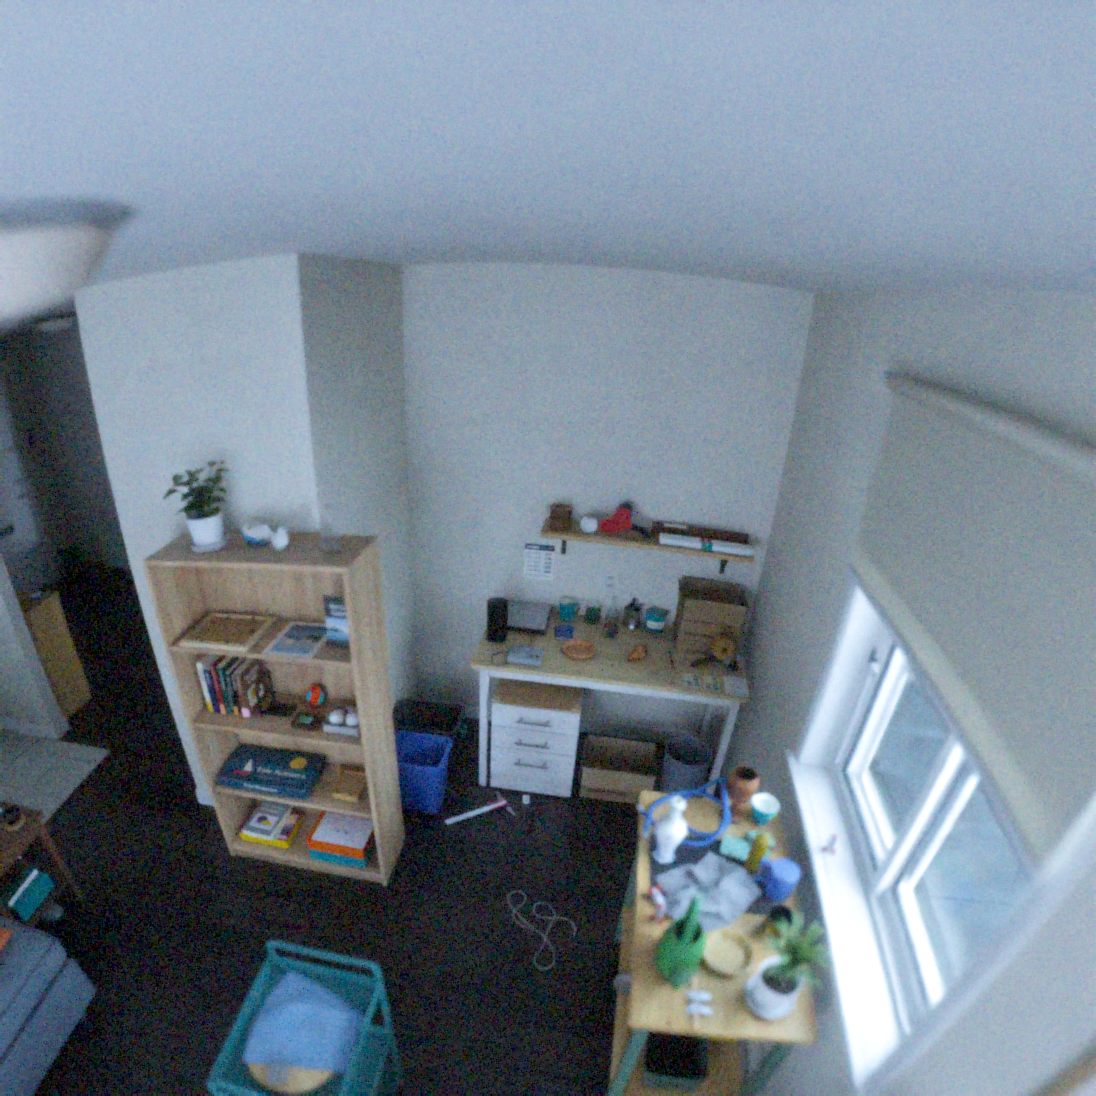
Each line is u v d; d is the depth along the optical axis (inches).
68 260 24.75
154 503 88.69
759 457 106.37
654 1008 61.53
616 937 104.23
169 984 94.90
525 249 68.38
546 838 123.78
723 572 121.16
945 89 9.67
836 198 23.12
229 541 85.62
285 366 73.64
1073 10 5.38
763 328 92.65
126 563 229.53
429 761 127.64
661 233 45.05
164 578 85.93
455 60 12.26
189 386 76.72
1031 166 12.46
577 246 61.69
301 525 87.46
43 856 114.46
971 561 42.91
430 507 124.55
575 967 101.05
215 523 81.31
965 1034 37.97
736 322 93.07
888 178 18.02
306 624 94.97
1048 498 33.16
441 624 140.65
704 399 102.29
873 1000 56.84
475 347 103.95
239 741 114.54
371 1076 71.23
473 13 9.60
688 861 77.15
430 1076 85.87
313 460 81.34
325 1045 61.65
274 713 100.77
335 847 110.57
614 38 10.55
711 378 99.80
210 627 93.51
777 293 88.58
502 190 30.98
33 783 131.53
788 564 100.83
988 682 39.93
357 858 111.30
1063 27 5.89
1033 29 6.28
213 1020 90.64
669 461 110.43
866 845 71.02
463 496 122.00
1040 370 34.27
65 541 225.37
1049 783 32.08
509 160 23.62
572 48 11.31
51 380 186.40
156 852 117.32
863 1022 55.00
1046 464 33.20
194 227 36.88
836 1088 56.30
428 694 152.79
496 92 14.74
